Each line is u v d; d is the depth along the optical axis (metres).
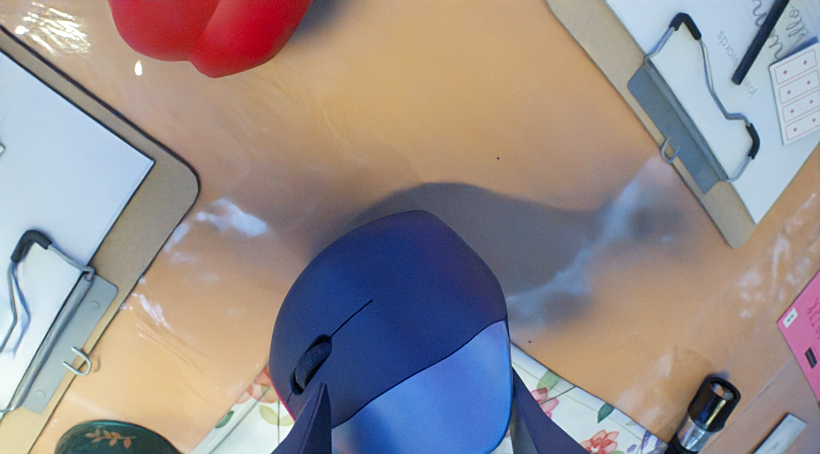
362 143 0.228
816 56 0.254
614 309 0.316
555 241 0.279
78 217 0.201
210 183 0.217
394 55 0.215
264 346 0.259
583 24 0.226
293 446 0.134
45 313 0.213
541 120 0.246
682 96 0.255
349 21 0.204
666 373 0.364
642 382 0.360
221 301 0.242
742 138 0.279
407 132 0.231
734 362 0.390
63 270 0.208
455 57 0.222
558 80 0.239
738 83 0.255
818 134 0.299
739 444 0.468
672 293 0.326
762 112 0.276
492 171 0.251
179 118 0.202
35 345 0.218
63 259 0.206
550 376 0.323
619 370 0.345
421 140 0.234
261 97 0.208
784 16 0.251
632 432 0.383
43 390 0.231
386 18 0.207
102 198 0.200
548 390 0.329
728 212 0.305
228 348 0.254
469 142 0.241
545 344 0.312
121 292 0.222
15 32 0.168
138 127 0.198
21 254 0.196
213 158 0.213
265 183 0.224
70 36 0.176
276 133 0.216
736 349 0.382
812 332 0.415
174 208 0.214
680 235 0.305
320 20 0.201
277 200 0.228
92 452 0.229
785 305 0.380
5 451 0.241
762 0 0.243
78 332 0.224
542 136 0.250
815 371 0.455
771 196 0.309
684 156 0.274
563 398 0.337
